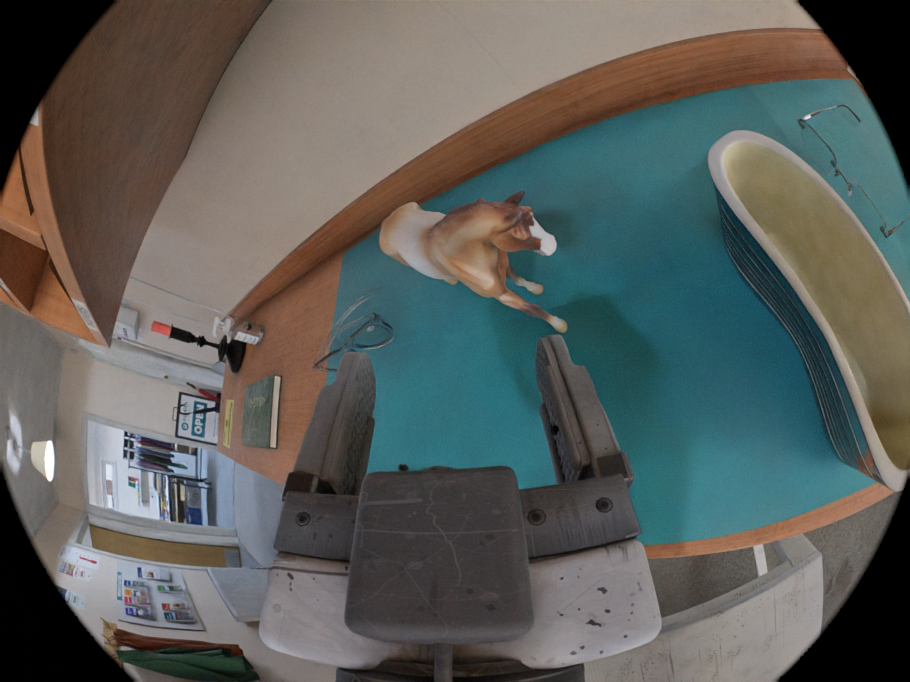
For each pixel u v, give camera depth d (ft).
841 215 0.269
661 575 2.437
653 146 0.864
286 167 1.354
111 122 0.213
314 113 1.084
